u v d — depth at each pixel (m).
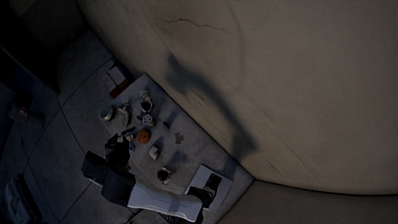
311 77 0.174
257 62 0.240
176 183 0.757
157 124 0.826
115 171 0.260
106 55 1.556
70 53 1.485
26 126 1.074
